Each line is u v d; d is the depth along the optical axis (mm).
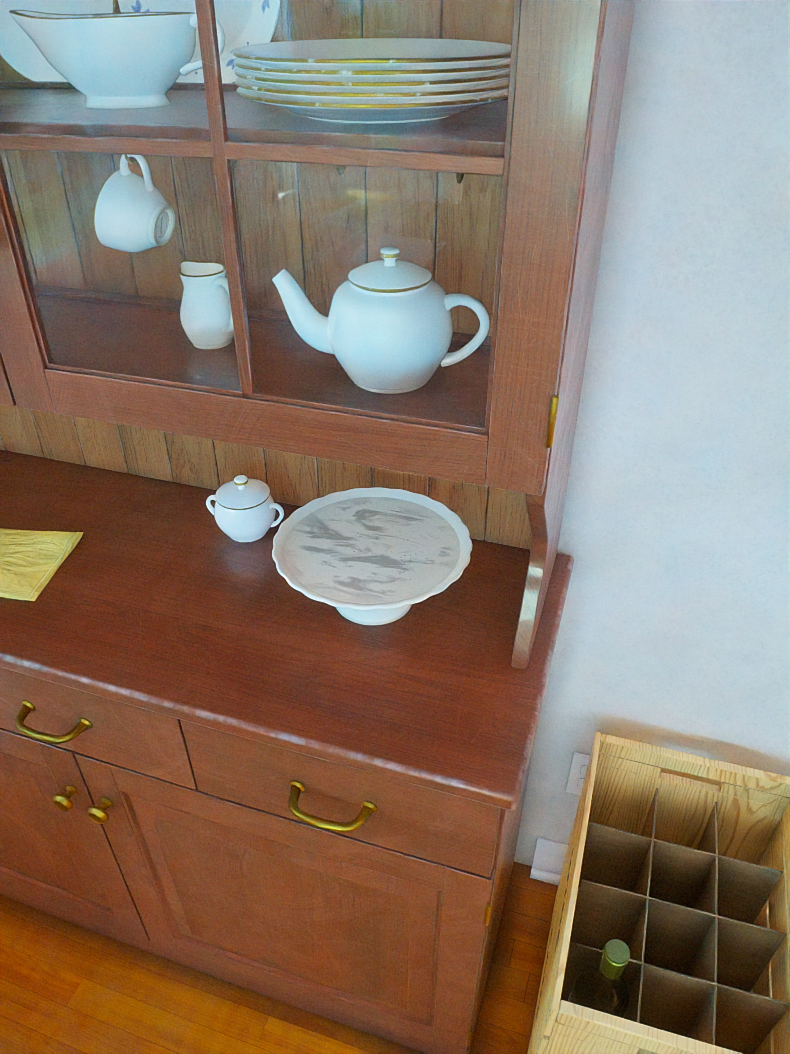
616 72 684
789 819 1211
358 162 615
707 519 1073
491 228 927
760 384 947
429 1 810
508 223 601
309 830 1023
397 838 967
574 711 1365
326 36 861
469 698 940
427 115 665
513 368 669
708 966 1086
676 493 1066
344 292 827
